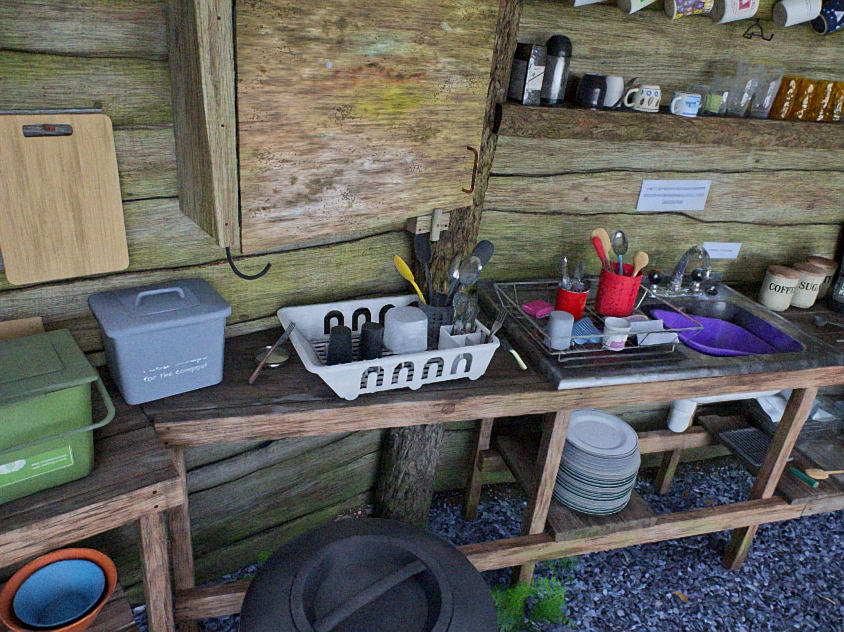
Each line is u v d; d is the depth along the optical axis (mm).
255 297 1776
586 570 2325
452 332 1714
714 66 2085
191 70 1273
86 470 1227
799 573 2436
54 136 1294
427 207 1667
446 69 1527
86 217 1381
